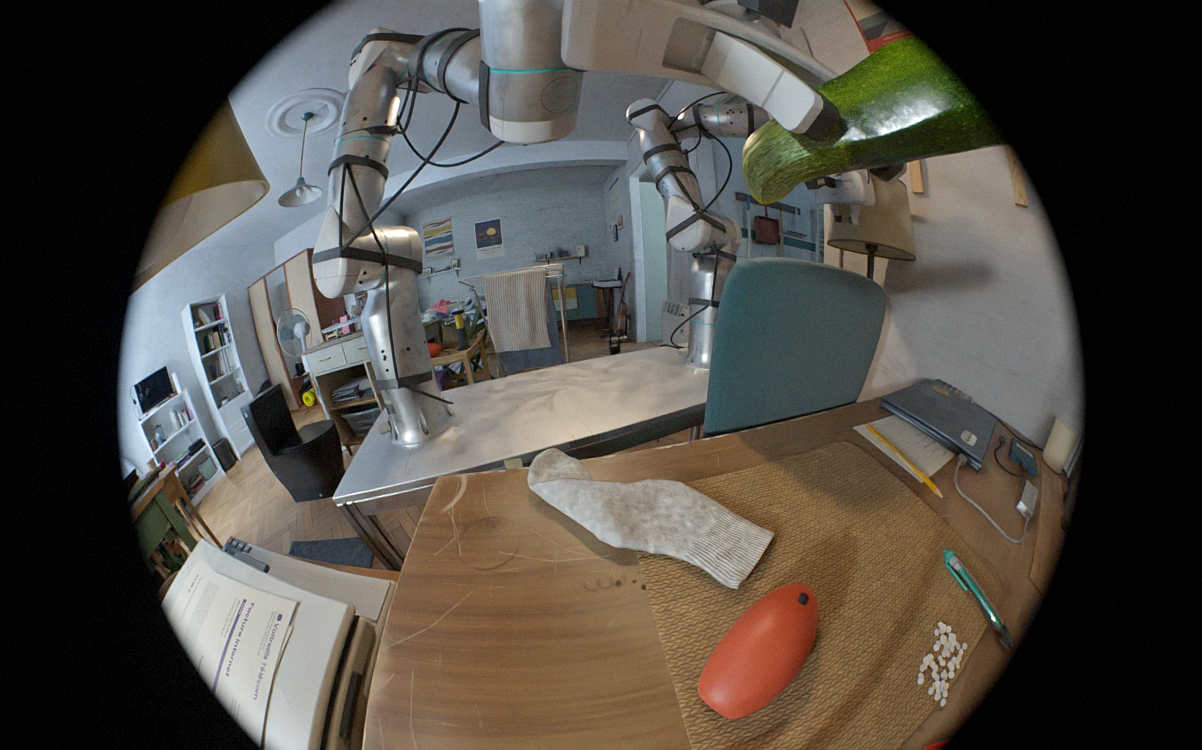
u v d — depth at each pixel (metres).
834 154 0.052
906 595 0.094
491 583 0.170
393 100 0.192
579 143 2.359
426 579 0.166
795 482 0.231
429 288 4.279
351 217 0.257
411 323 0.428
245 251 1.336
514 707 0.091
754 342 0.305
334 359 1.256
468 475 0.284
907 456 0.222
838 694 0.063
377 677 0.085
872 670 0.064
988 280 0.188
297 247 2.055
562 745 0.072
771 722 0.065
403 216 3.568
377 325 0.381
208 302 0.883
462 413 0.582
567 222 4.254
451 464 0.416
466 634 0.131
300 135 0.595
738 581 0.147
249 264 1.479
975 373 0.287
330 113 0.615
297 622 0.089
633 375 0.714
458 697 0.091
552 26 0.082
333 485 1.161
